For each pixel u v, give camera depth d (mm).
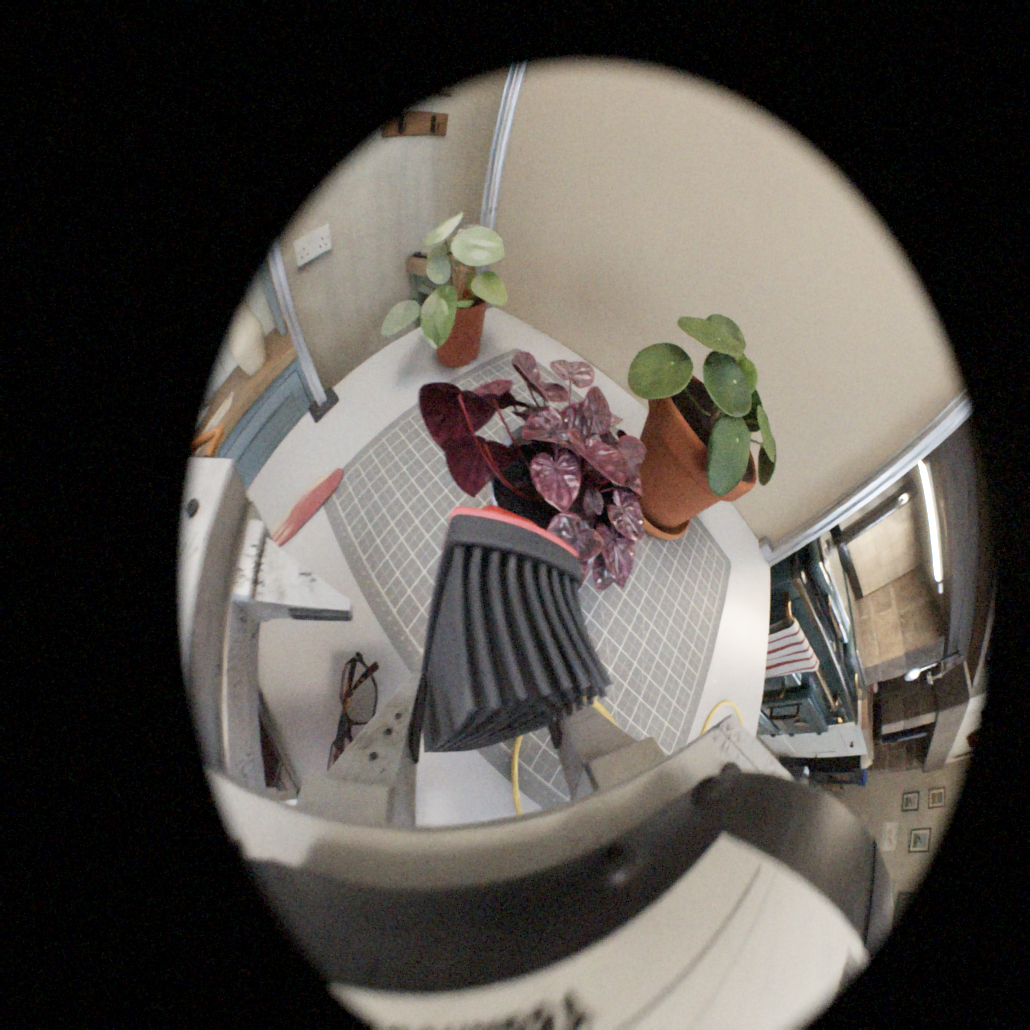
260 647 95
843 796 1352
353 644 167
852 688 554
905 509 377
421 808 151
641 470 286
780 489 385
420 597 210
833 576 472
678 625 316
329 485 182
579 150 120
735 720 56
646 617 300
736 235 149
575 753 66
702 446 189
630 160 120
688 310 283
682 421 190
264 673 92
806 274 121
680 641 309
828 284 104
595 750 67
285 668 113
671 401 194
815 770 1236
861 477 232
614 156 120
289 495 151
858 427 194
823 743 930
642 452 164
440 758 176
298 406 238
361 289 349
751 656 365
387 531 211
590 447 142
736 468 180
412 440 252
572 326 407
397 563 208
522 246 296
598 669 54
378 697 166
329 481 183
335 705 140
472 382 318
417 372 290
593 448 142
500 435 304
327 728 128
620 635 280
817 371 205
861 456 214
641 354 178
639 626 293
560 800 201
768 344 239
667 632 306
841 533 666
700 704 295
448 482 256
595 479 188
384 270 381
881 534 536
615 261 274
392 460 233
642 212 188
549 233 264
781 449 337
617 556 161
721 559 398
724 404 158
